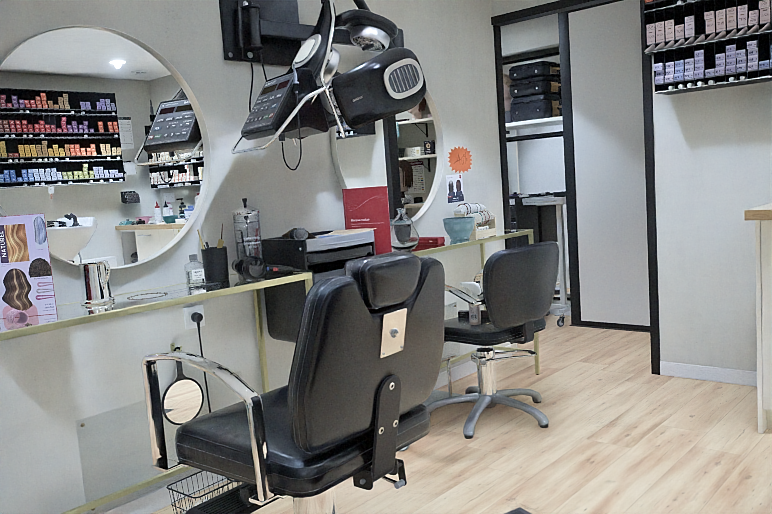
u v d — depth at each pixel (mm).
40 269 2067
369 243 2939
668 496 2382
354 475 1769
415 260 1711
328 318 1521
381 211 3048
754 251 3373
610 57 4634
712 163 3443
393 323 1685
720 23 3179
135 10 2466
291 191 3014
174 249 2601
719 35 3165
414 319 1762
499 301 2926
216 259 2578
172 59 2578
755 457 2638
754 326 3417
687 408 3211
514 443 2948
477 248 4065
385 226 3050
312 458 1631
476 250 4058
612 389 3562
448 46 3817
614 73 4631
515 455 2822
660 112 3572
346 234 2785
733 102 3345
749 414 3080
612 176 4734
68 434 2323
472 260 4031
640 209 4640
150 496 2537
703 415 3109
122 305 2454
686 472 2555
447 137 3829
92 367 2379
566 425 3110
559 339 4688
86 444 2369
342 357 1577
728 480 2467
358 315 1586
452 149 3863
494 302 2916
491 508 2390
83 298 2223
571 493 2457
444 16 3785
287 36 2850
